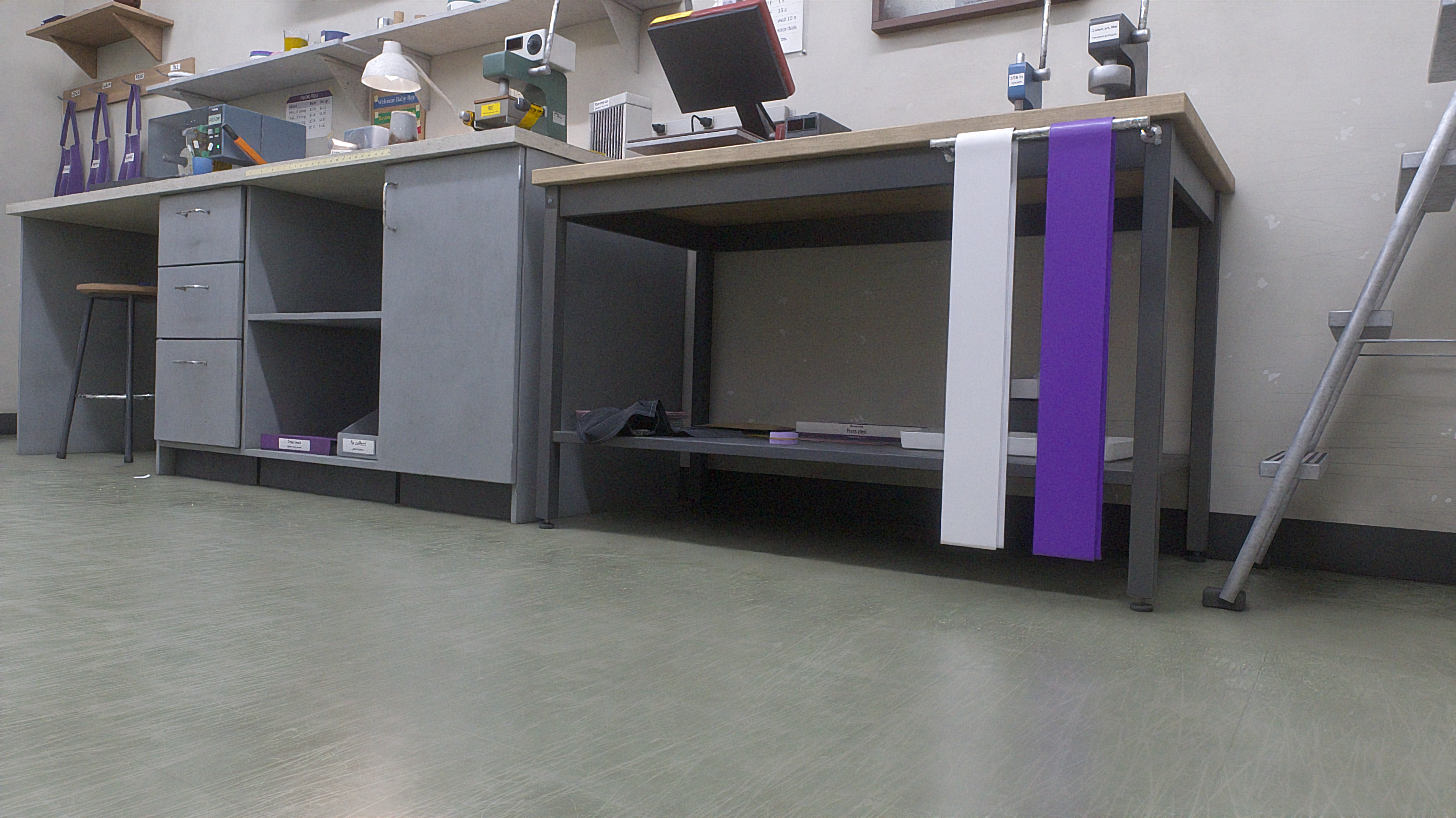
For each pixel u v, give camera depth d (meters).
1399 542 1.937
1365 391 1.970
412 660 1.166
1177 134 1.634
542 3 2.894
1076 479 1.524
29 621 1.287
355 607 1.423
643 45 2.928
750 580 1.718
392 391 2.501
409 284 2.468
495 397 2.309
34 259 3.643
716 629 1.363
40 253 3.659
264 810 0.754
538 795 0.798
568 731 0.946
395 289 2.496
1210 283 2.056
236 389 2.866
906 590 1.675
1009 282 1.615
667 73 2.446
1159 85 2.174
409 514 2.403
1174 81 2.157
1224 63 2.105
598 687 1.086
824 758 0.898
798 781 0.844
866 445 2.051
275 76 3.693
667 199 2.065
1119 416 2.216
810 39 2.632
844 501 2.573
